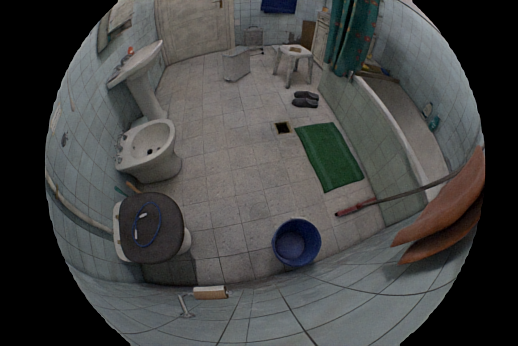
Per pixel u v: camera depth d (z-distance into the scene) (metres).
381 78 1.153
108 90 0.738
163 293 0.556
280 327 0.210
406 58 0.907
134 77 0.832
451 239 0.080
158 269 0.907
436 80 0.607
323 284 0.439
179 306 0.376
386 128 0.976
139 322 0.121
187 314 0.284
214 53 2.238
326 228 1.119
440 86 0.583
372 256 0.503
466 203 0.057
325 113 1.630
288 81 1.701
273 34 2.183
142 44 1.145
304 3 1.622
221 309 0.376
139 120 1.187
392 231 0.758
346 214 1.166
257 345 0.143
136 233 0.616
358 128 1.308
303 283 0.542
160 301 0.392
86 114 0.490
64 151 0.251
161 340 0.086
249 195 1.219
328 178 1.289
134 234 0.619
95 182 0.625
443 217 0.130
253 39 2.099
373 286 0.240
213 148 1.391
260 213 1.162
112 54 0.601
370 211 1.174
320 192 1.244
